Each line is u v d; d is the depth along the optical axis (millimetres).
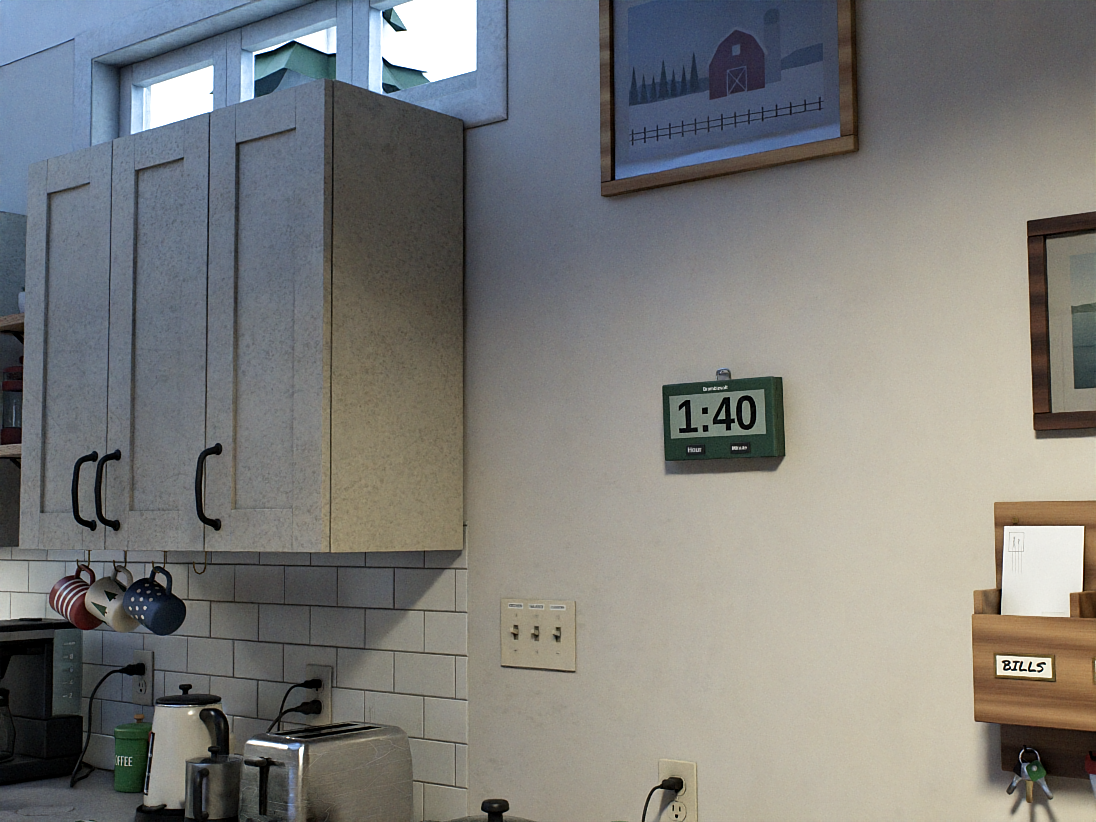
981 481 1958
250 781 2333
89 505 2684
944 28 2030
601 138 2384
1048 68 1932
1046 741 1870
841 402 2098
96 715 3207
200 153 2533
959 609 1967
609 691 2330
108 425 2661
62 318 2791
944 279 2008
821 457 2113
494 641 2490
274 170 2416
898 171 2062
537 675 2426
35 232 2855
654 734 2270
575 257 2426
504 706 2468
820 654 2096
